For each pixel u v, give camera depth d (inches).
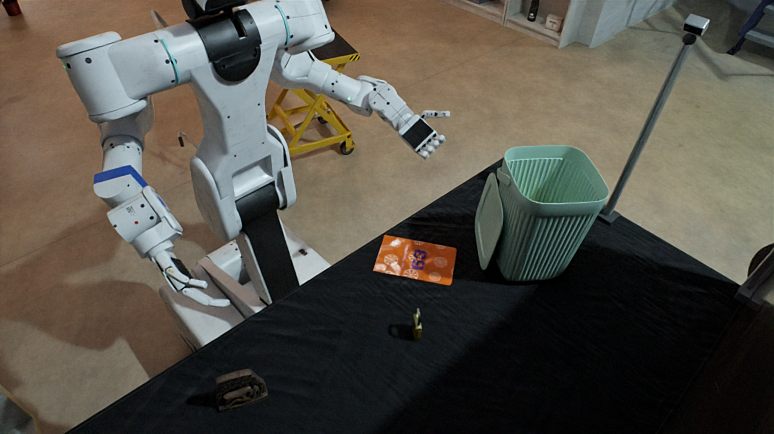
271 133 47.16
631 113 127.70
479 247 49.61
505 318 44.15
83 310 77.68
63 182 100.97
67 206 95.59
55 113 120.60
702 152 115.47
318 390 38.61
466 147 113.89
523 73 142.44
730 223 97.14
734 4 196.25
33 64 140.05
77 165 105.30
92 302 78.89
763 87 141.95
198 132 115.63
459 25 167.57
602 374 40.21
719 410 25.10
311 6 39.71
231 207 44.33
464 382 39.45
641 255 50.31
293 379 39.24
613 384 39.56
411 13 174.47
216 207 43.46
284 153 46.37
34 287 80.70
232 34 34.15
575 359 41.21
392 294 45.83
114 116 31.87
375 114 123.41
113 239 89.39
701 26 38.10
